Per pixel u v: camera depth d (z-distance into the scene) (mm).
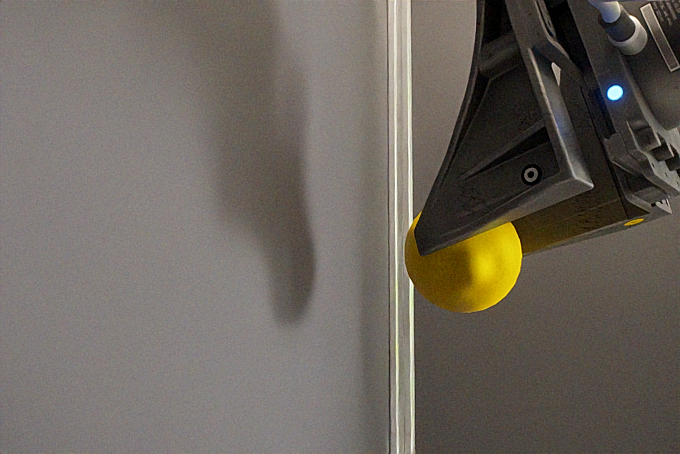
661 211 291
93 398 145
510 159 253
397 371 567
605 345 549
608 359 547
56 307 133
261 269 255
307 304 318
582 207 307
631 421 538
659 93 241
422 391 579
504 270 277
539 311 564
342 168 403
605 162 304
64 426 135
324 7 366
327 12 373
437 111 606
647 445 533
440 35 614
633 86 232
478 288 276
